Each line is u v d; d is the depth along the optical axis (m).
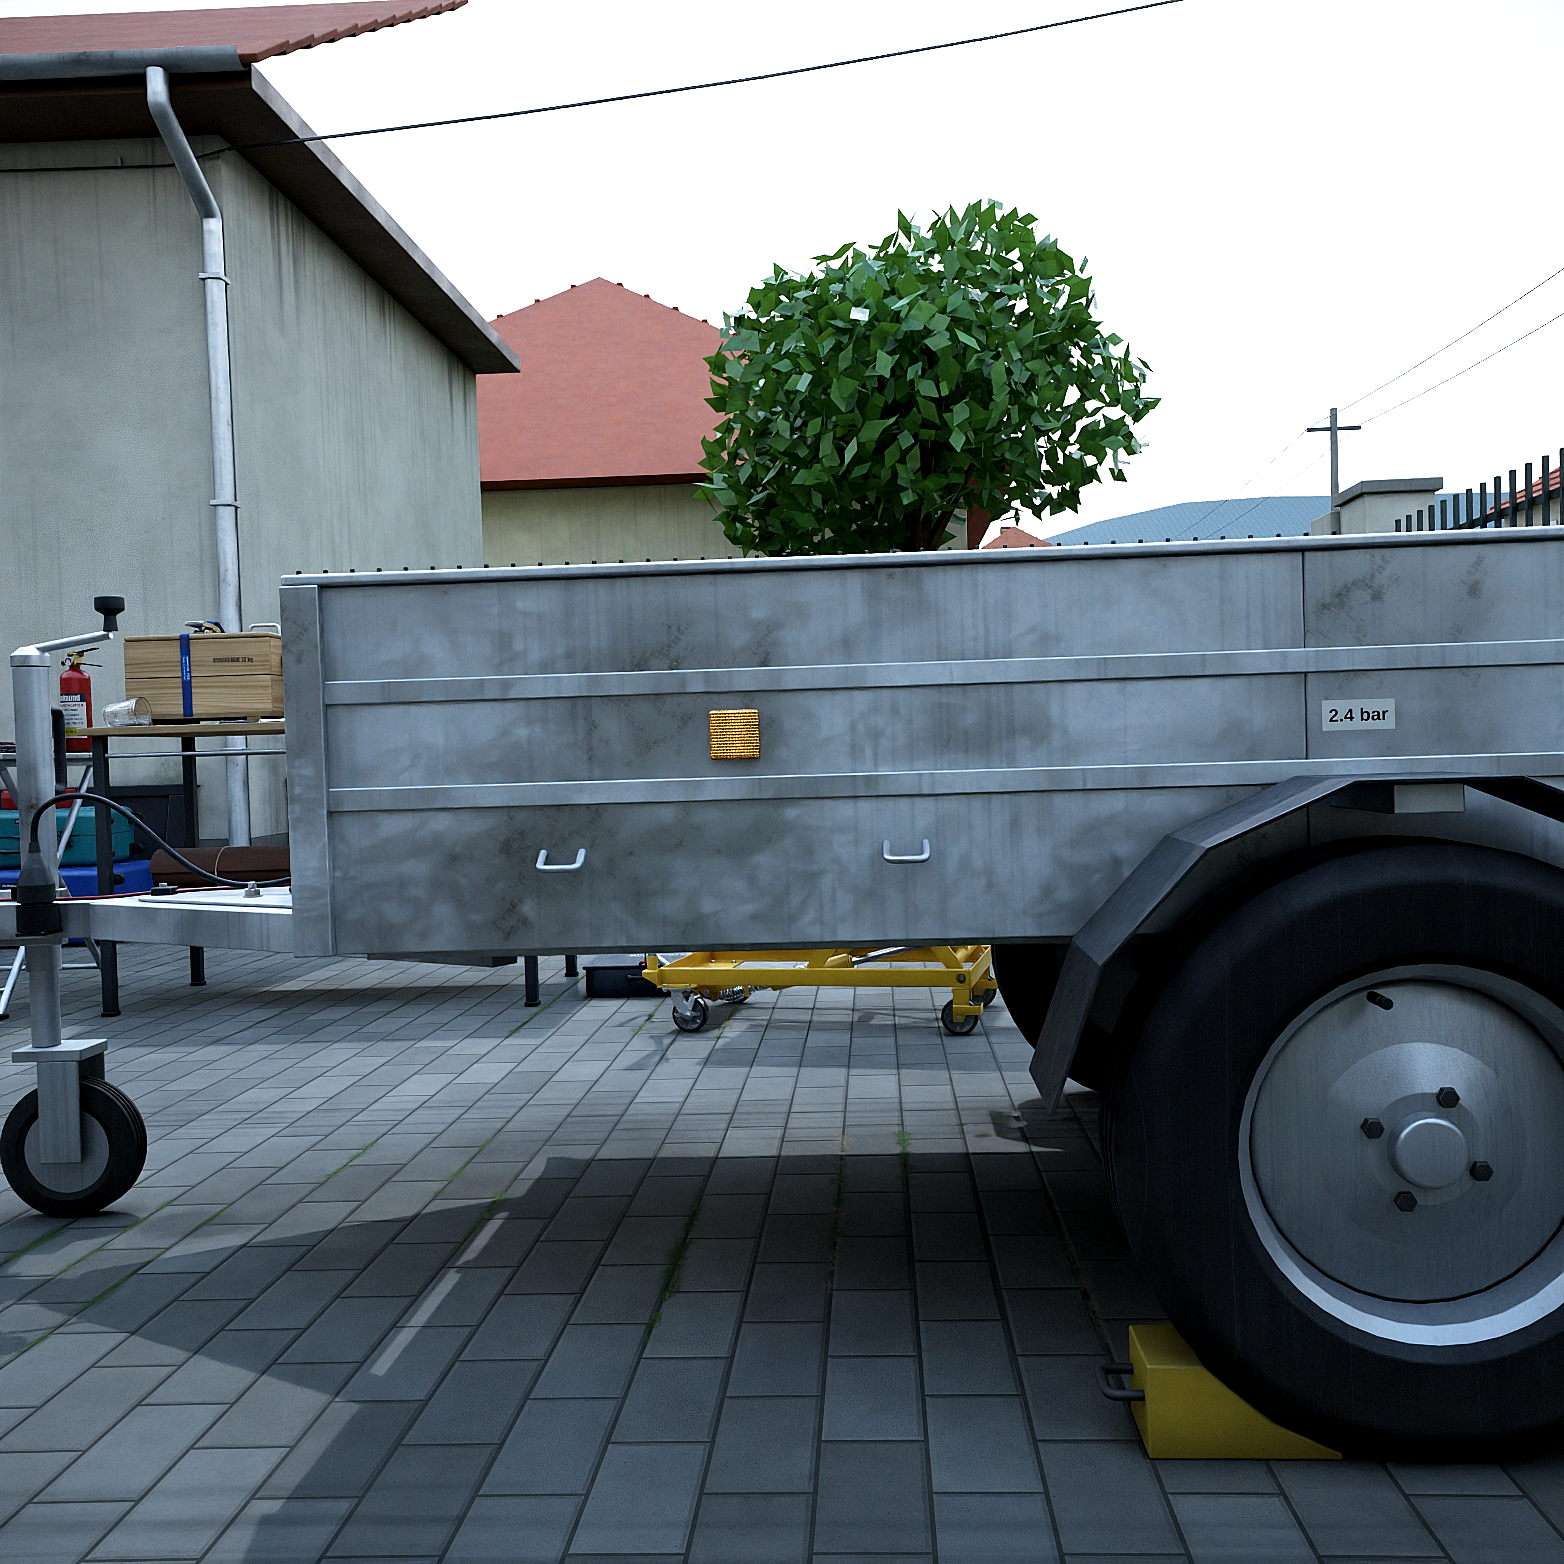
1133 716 1.547
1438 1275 1.407
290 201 7.054
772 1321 1.757
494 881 1.587
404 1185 2.368
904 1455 1.419
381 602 1.586
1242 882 1.444
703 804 1.573
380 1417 1.539
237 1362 1.694
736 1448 1.443
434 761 1.587
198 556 6.354
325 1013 4.018
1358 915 1.349
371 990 4.394
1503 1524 1.274
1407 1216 1.391
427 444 9.100
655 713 1.573
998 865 1.558
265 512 6.631
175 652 4.215
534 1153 2.531
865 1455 1.421
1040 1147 2.470
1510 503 5.170
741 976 3.543
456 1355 1.689
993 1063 3.126
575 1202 2.247
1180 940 1.438
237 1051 3.526
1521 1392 1.354
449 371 9.635
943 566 1.553
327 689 1.587
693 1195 2.262
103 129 6.236
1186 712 1.544
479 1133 2.678
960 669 1.551
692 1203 2.223
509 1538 1.294
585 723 1.578
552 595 1.576
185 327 6.330
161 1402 1.596
